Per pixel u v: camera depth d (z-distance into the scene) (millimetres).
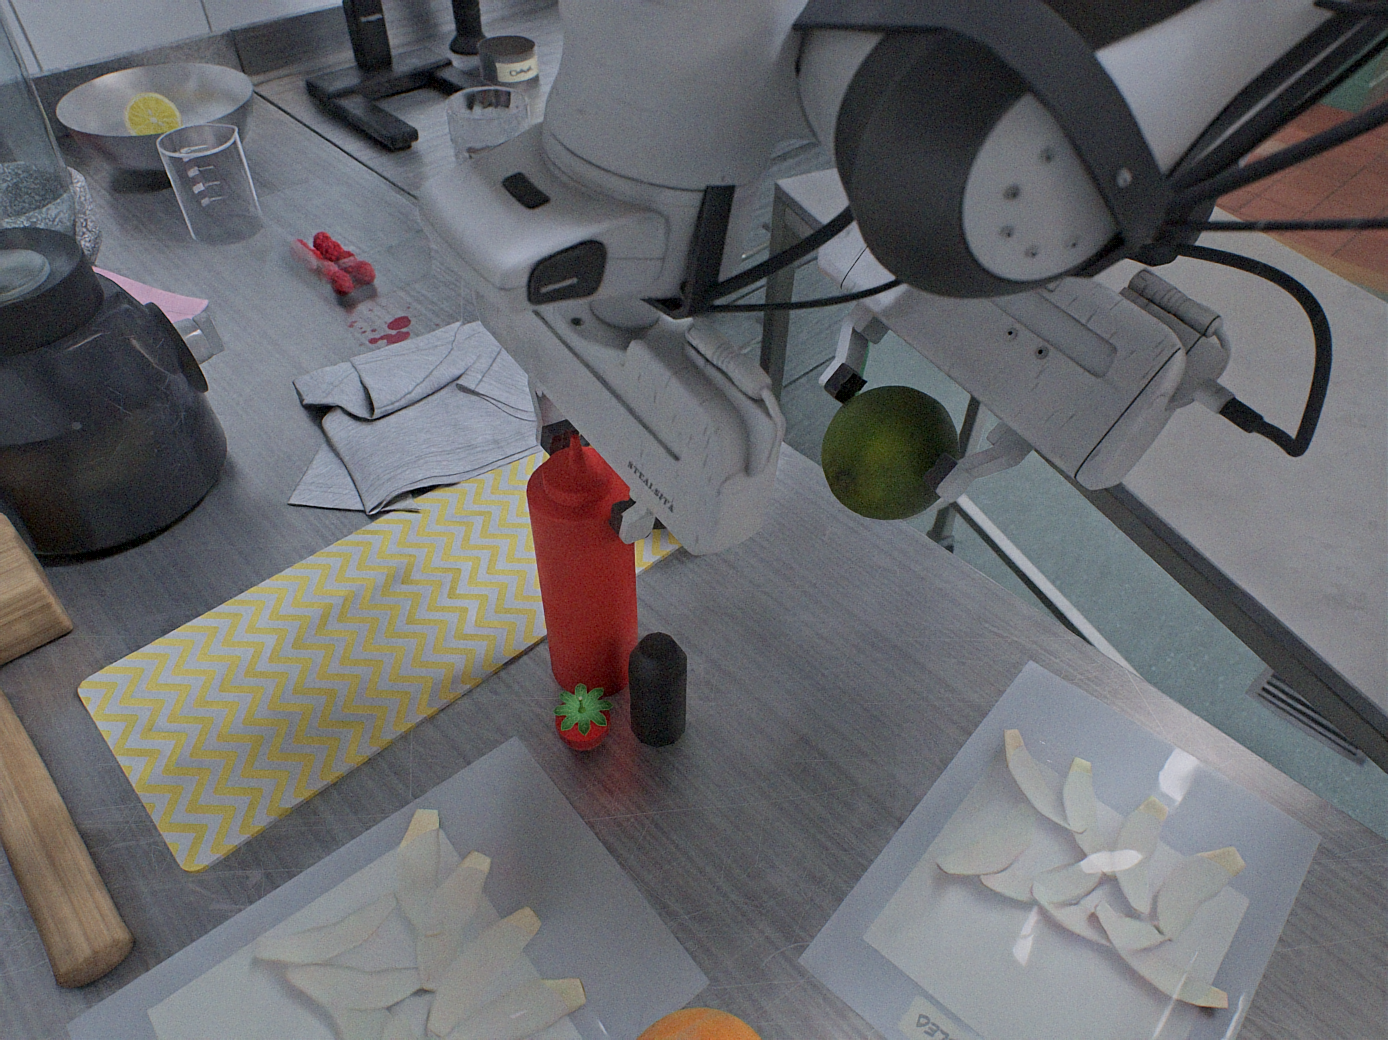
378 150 1114
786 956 480
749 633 624
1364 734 637
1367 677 637
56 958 450
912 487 478
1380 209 2980
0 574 573
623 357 403
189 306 874
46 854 479
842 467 484
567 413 457
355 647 605
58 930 456
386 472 702
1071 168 262
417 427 735
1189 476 775
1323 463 790
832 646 618
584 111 332
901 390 494
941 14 257
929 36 259
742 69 314
